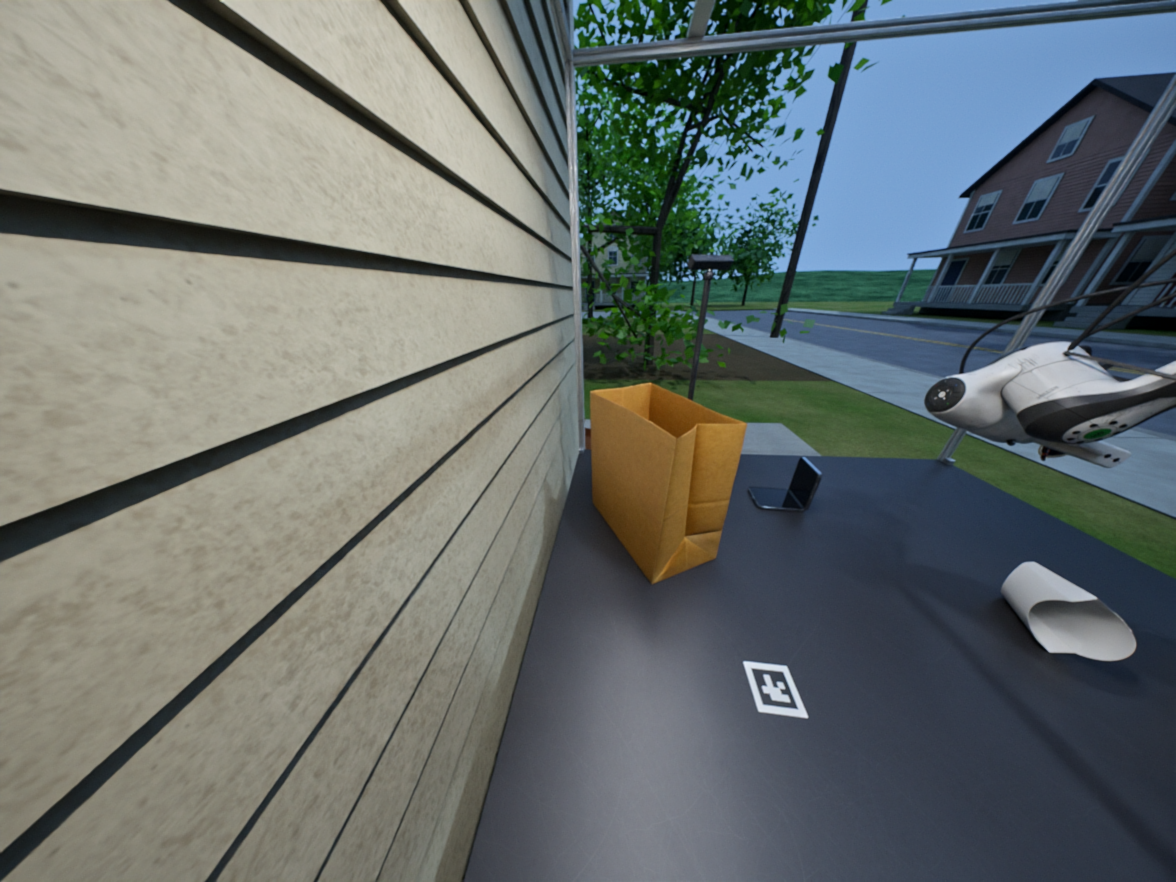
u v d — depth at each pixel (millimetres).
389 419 297
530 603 824
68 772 122
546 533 972
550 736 408
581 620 552
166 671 149
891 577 623
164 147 144
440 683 395
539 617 559
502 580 617
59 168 116
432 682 381
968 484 914
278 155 193
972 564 649
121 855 139
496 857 320
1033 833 328
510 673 676
